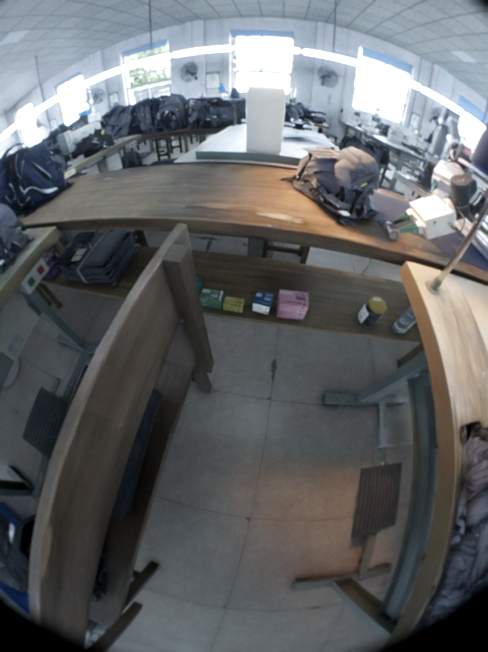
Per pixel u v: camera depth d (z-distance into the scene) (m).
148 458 0.404
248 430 0.829
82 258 0.920
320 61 3.419
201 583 0.335
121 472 0.233
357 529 0.416
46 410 0.705
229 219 0.481
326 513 0.556
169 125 1.970
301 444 0.778
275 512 0.585
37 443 0.588
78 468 0.148
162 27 2.853
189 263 0.338
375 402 0.828
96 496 0.166
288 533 0.513
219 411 0.884
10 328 0.493
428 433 0.377
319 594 0.247
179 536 0.501
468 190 0.272
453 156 0.384
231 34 3.198
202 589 0.309
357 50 2.790
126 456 0.251
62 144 1.072
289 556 0.431
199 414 0.873
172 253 0.313
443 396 0.223
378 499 0.492
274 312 0.863
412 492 0.320
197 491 0.649
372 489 0.524
